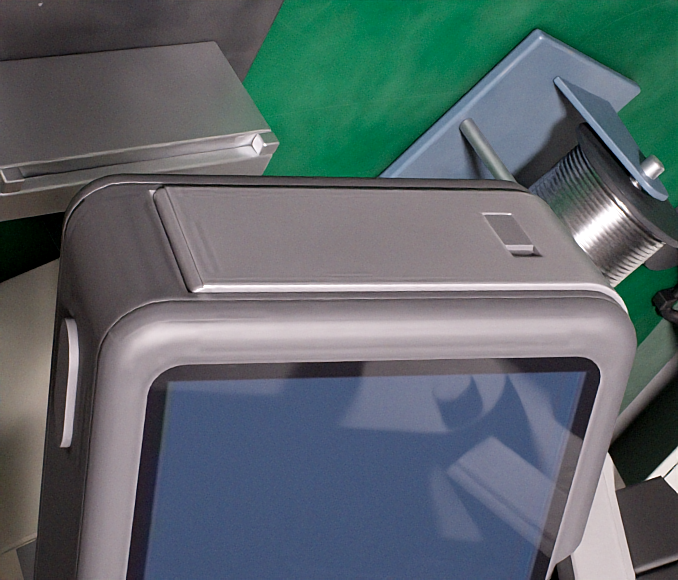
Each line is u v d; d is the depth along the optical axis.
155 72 0.478
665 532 0.164
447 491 0.153
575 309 0.148
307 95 0.565
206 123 0.473
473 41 0.593
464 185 0.166
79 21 0.459
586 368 0.150
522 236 0.157
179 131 0.466
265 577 0.153
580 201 0.622
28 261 0.560
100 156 0.449
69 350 0.148
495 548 0.159
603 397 0.153
